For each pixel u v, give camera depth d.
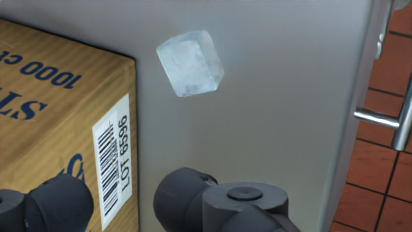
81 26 0.350
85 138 0.317
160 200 0.134
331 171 0.330
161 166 0.389
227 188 0.122
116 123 0.348
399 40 1.214
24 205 0.121
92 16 0.342
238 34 0.305
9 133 0.282
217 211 0.112
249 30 0.301
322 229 0.361
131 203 0.408
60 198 0.127
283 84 0.310
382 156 1.393
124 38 0.340
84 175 0.328
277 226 0.101
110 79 0.326
